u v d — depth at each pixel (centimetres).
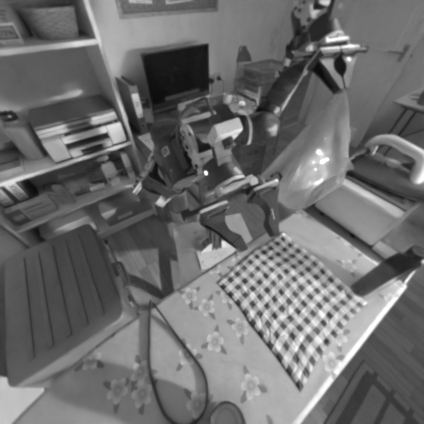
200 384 45.7
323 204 78.8
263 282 61.0
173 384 45.7
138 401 43.9
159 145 38.1
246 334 52.1
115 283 83.9
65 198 140.6
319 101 284.5
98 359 48.8
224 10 159.2
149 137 147.3
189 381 46.1
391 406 107.1
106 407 43.3
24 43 89.0
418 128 224.5
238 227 127.3
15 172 112.0
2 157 122.8
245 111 175.2
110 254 108.5
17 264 86.9
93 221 166.5
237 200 208.1
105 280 82.2
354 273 62.8
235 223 129.4
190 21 150.5
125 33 133.4
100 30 125.8
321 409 106.8
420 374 116.1
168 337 51.7
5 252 116.0
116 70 142.6
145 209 187.1
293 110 350.5
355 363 119.5
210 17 156.5
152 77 142.7
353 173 71.0
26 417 42.4
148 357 48.6
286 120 325.7
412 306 140.2
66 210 141.5
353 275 62.4
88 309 74.9
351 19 220.0
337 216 76.0
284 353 49.4
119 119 136.3
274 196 31.4
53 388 45.3
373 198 65.2
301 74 62.7
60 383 45.9
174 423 41.3
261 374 46.8
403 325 132.5
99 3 118.7
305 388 45.2
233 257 66.6
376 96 229.0
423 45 196.3
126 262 162.8
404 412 105.6
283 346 50.3
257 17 177.7
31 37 100.3
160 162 40.3
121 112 122.7
